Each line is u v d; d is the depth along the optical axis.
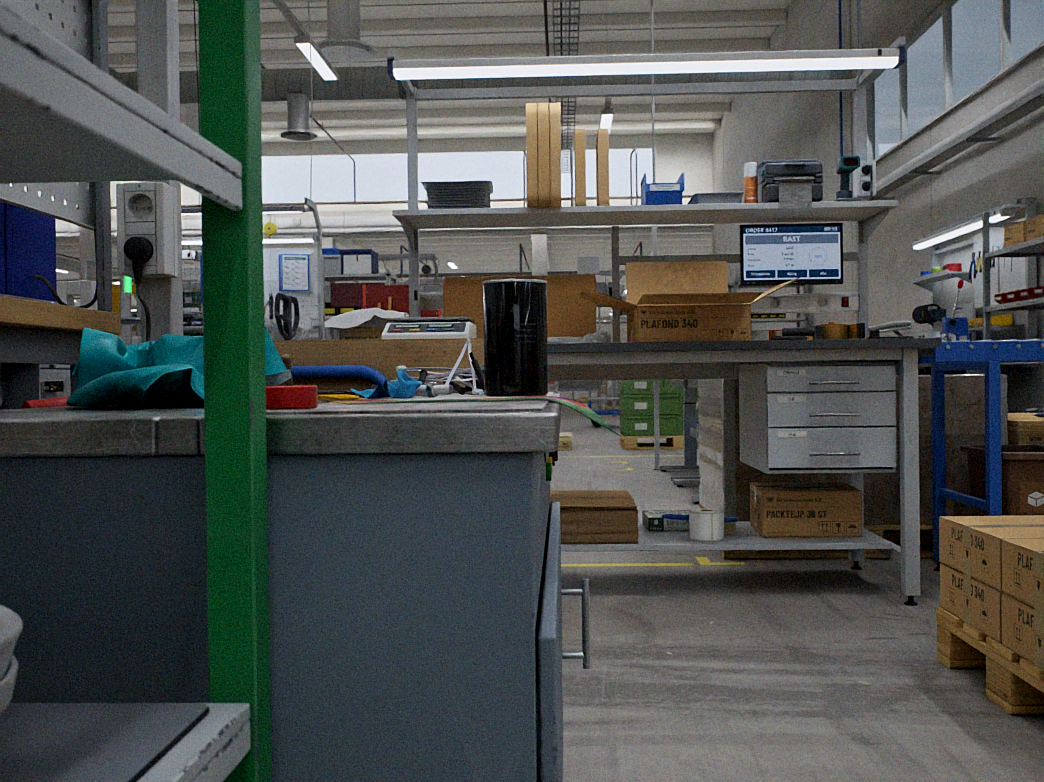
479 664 0.786
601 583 3.911
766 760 2.096
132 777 0.579
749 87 4.159
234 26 0.723
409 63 3.718
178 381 1.045
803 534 3.745
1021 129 6.998
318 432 0.779
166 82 1.615
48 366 9.694
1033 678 2.234
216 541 0.727
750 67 3.696
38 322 1.412
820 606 3.477
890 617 3.307
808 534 3.744
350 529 0.789
